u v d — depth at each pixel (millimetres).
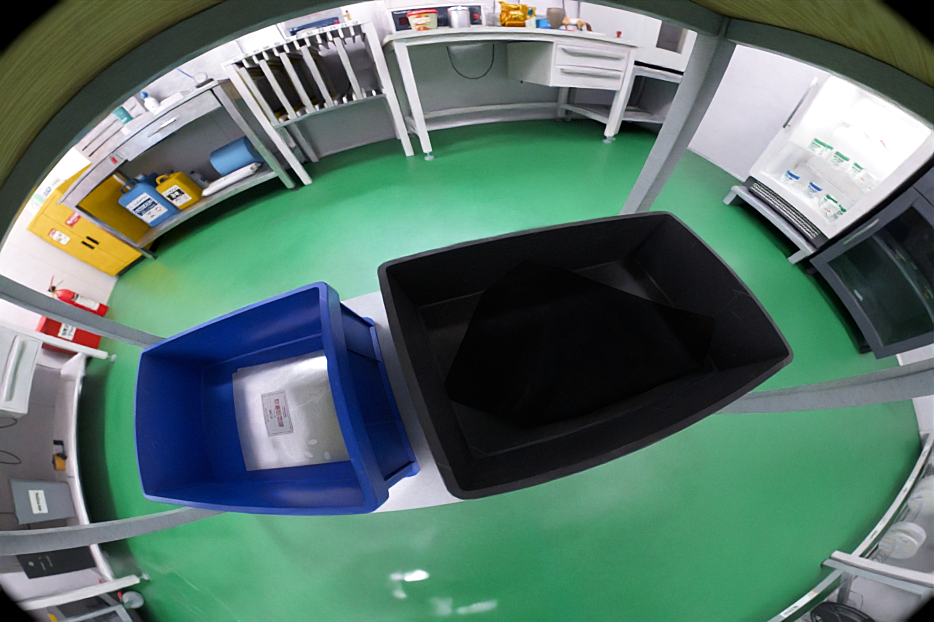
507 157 1068
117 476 411
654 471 434
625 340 401
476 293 466
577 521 399
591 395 359
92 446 464
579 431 331
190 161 925
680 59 547
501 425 357
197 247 1003
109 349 741
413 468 329
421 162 1101
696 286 355
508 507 433
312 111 730
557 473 194
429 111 1228
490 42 721
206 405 393
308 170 1243
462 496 190
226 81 423
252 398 391
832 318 532
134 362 683
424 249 784
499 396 377
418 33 426
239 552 341
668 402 301
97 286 897
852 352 454
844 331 498
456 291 441
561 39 500
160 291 878
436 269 359
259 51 349
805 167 513
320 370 410
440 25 460
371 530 412
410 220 862
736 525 308
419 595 310
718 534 308
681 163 1045
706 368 362
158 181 753
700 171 1005
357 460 211
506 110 1317
